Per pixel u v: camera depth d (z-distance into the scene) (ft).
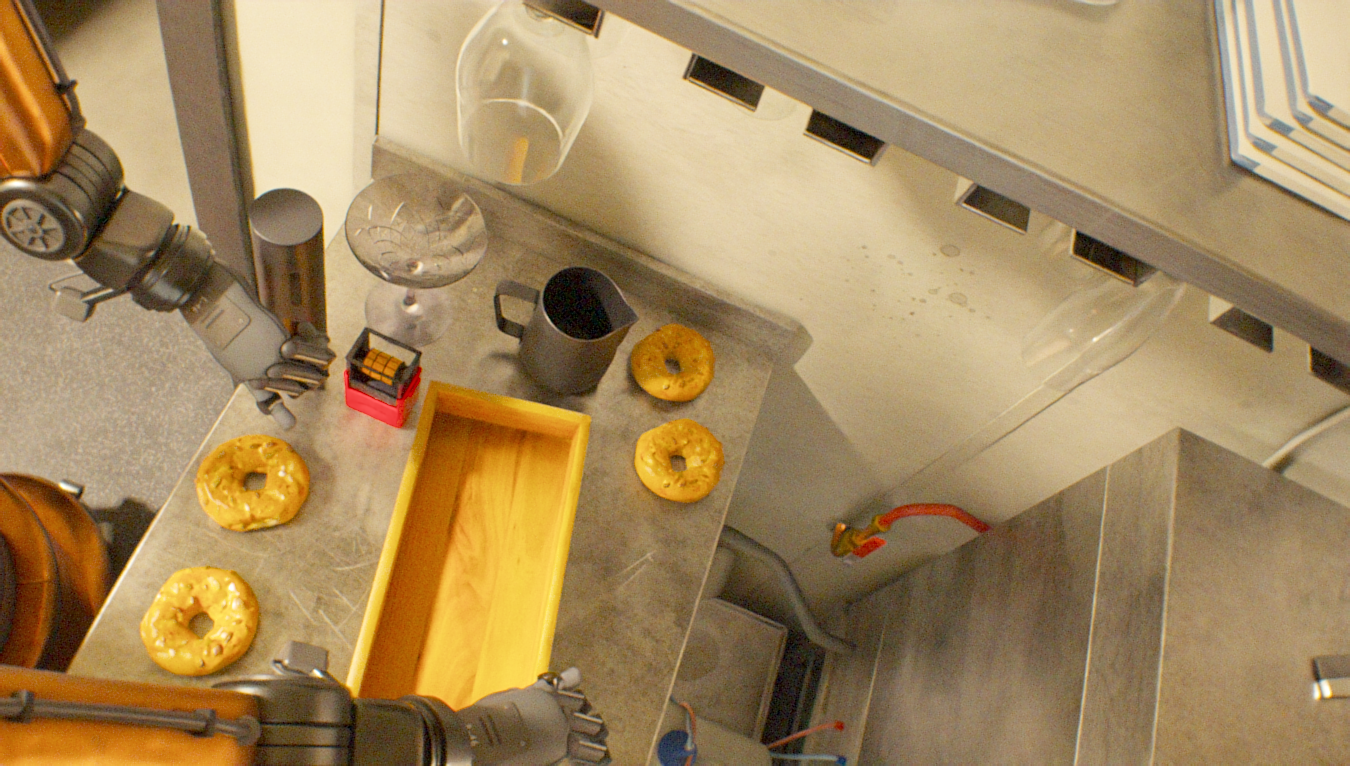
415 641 2.755
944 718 3.643
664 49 2.617
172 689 1.369
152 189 6.398
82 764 1.191
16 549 3.790
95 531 4.668
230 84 3.315
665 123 2.833
